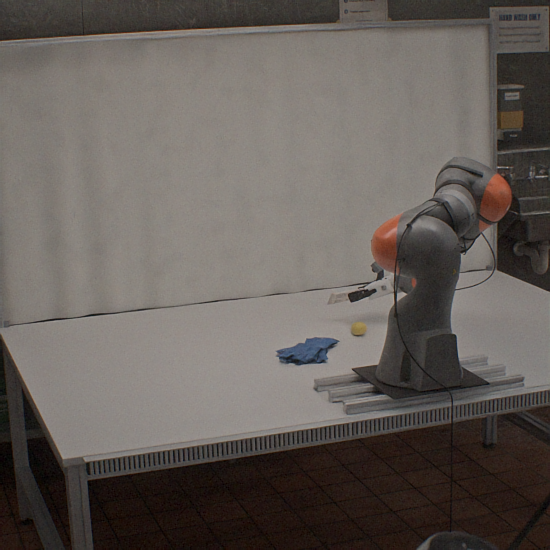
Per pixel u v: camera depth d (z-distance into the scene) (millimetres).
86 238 4242
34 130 4102
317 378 3427
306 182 4460
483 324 4008
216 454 3070
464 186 3497
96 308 4306
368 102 4470
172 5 4824
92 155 4177
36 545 4123
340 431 3172
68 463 2979
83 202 4212
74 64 4099
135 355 3803
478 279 4608
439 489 4489
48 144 4120
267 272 4473
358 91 4453
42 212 4171
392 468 4706
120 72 4153
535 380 3429
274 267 4484
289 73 4350
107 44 4119
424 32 4491
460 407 3280
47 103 4089
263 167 4393
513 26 5308
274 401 3343
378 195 4555
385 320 4099
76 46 4086
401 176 4565
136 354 3813
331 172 4474
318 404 3306
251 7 4927
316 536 4142
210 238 4383
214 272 4415
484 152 4658
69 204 4186
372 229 4584
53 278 4230
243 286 4447
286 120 4375
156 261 4323
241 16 4922
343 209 4523
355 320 4112
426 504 4363
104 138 4176
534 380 3429
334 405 3294
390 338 3341
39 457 4927
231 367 3653
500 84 5350
